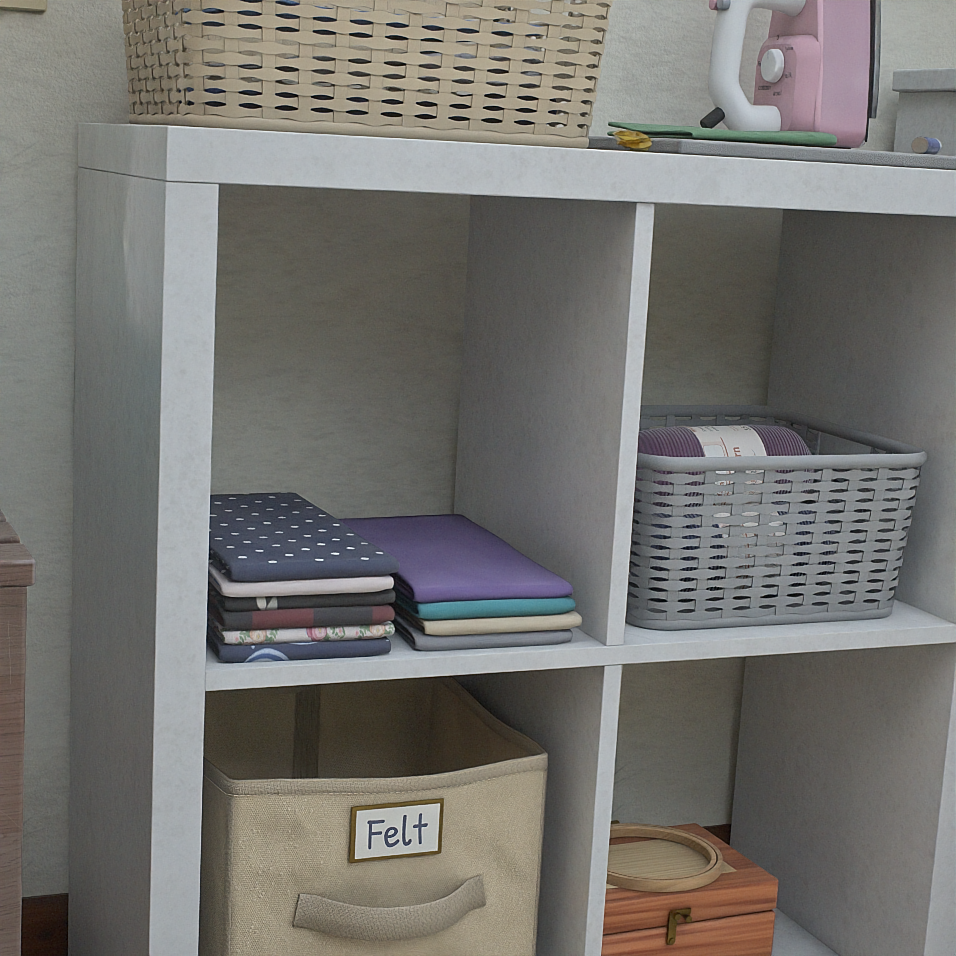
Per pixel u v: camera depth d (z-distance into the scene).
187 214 1.249
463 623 1.405
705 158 1.391
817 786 1.788
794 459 1.499
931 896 1.620
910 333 1.632
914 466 1.551
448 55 1.333
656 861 1.682
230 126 1.287
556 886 1.543
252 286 1.655
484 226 1.662
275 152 1.263
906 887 1.653
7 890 1.195
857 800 1.724
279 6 1.278
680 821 1.947
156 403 1.279
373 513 1.743
